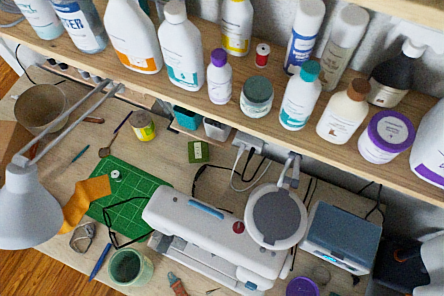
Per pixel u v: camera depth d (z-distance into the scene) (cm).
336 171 115.1
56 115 130.5
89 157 123.8
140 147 125.6
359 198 118.0
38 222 62.3
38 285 185.4
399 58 57.7
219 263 101.8
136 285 99.2
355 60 69.8
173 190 89.1
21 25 76.4
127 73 71.1
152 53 65.6
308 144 64.6
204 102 68.4
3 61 247.7
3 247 60.1
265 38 74.9
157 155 124.3
